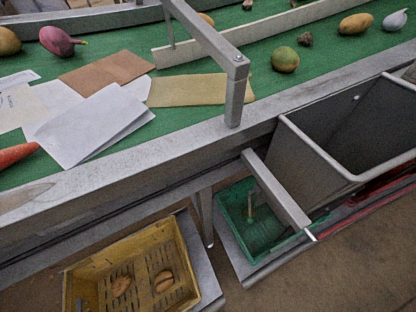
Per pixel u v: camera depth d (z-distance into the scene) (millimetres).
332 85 438
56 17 660
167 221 848
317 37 669
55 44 572
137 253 872
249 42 658
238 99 320
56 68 586
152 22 788
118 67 583
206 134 363
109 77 553
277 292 947
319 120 481
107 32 722
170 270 862
